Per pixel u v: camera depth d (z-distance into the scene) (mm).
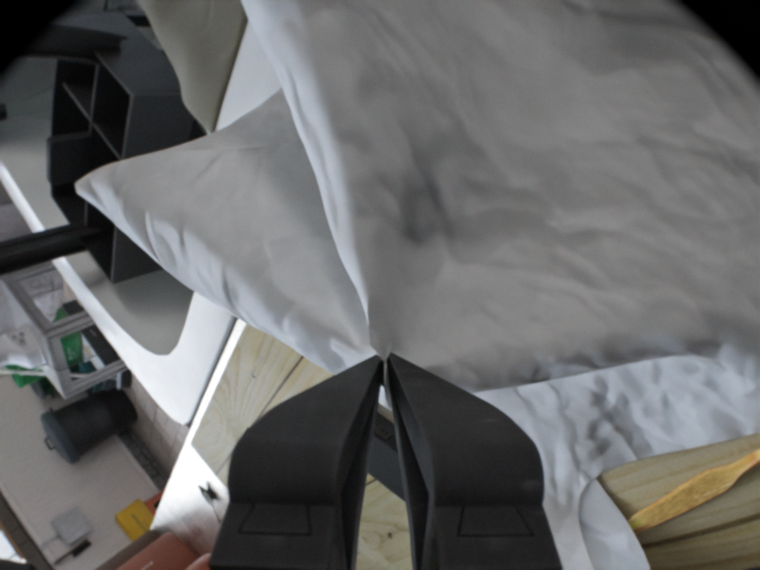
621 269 128
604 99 126
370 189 116
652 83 120
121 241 523
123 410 3306
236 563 64
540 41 124
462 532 68
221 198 181
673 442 187
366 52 107
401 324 140
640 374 182
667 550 214
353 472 112
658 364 174
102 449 3441
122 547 3161
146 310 656
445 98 122
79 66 457
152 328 634
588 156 132
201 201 180
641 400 187
